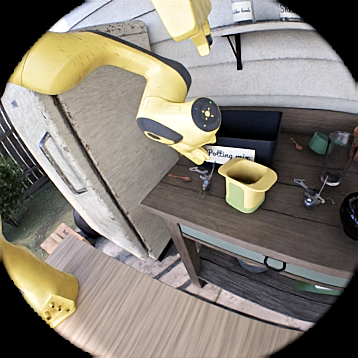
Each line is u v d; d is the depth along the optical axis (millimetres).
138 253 1050
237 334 352
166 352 348
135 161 878
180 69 356
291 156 631
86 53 263
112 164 764
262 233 428
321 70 577
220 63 758
